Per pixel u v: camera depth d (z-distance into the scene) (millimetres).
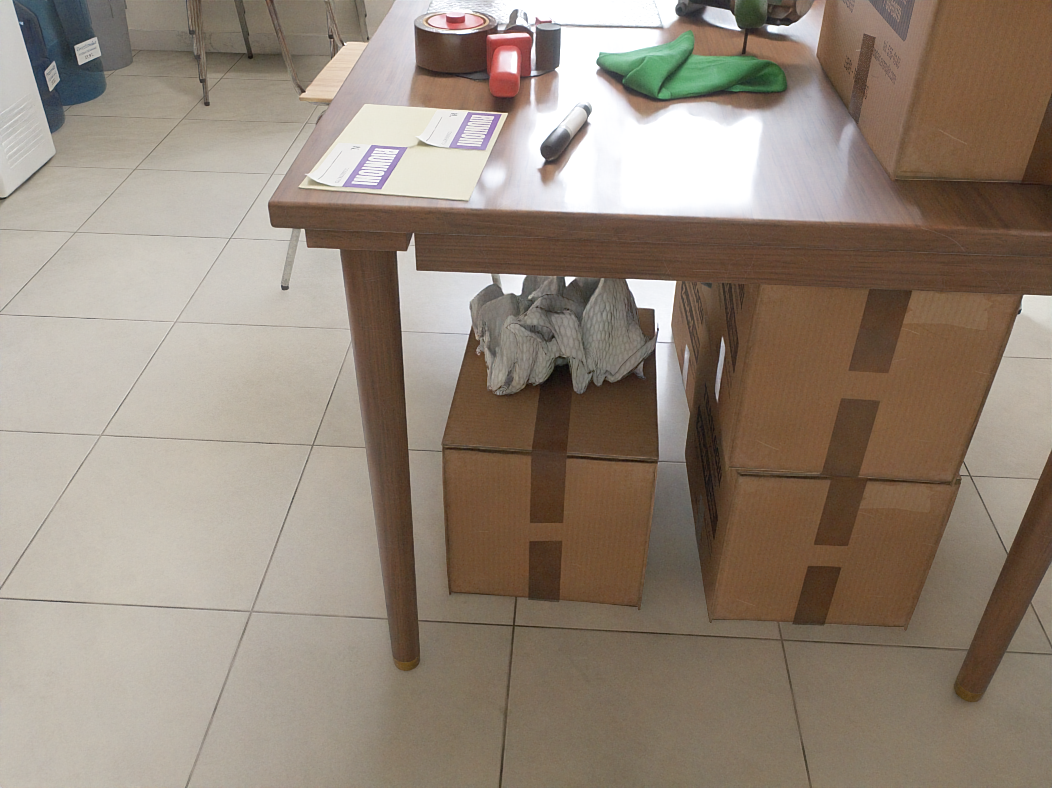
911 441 1230
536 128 1050
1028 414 1894
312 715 1321
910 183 946
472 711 1329
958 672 1393
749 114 1093
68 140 2945
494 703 1340
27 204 2585
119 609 1466
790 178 952
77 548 1568
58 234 2448
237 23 3599
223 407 1876
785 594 1420
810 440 1245
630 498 1348
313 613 1465
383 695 1348
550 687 1363
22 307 2163
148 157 2849
